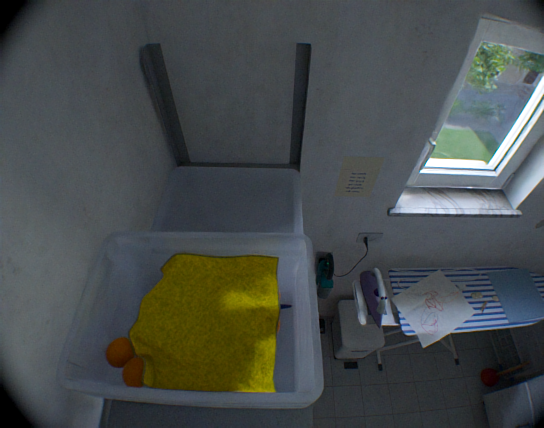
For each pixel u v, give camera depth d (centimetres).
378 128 92.1
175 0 63.1
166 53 73.0
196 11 65.3
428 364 202.0
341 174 107.8
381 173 107.6
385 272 170.1
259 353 46.1
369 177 109.1
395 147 98.1
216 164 94.2
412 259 158.5
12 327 31.2
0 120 29.4
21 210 33.8
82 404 44.0
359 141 96.2
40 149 36.9
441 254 154.8
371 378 196.2
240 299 50.2
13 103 31.2
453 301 142.7
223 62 75.5
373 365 201.9
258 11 65.8
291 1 64.1
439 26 67.4
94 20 46.4
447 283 148.2
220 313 46.9
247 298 51.0
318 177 109.1
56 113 39.7
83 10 42.8
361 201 120.0
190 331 47.2
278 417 50.8
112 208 57.1
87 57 45.9
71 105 43.0
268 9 65.5
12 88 30.7
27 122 34.1
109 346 45.4
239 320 46.7
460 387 190.9
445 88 80.7
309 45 66.6
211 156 100.8
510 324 134.5
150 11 64.7
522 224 134.1
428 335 132.2
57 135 40.3
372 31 69.2
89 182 49.1
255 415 50.9
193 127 91.5
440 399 186.3
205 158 101.5
